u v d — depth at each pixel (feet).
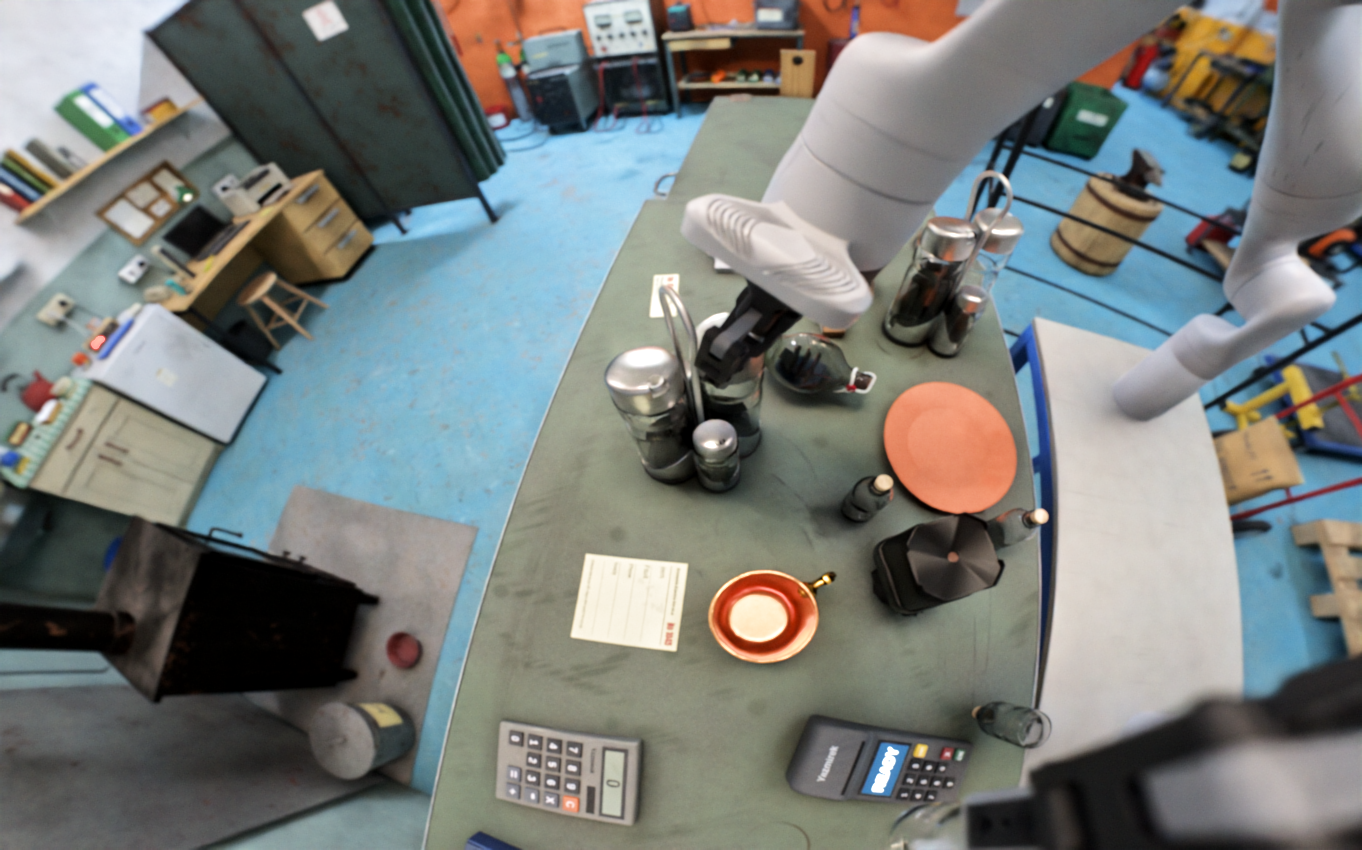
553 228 7.678
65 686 2.294
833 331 1.869
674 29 7.425
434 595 4.663
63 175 3.181
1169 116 9.919
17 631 1.433
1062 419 1.772
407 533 5.070
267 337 7.678
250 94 4.771
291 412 6.409
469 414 5.805
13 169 2.541
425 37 4.508
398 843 2.520
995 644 1.253
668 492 1.670
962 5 6.044
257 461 6.022
